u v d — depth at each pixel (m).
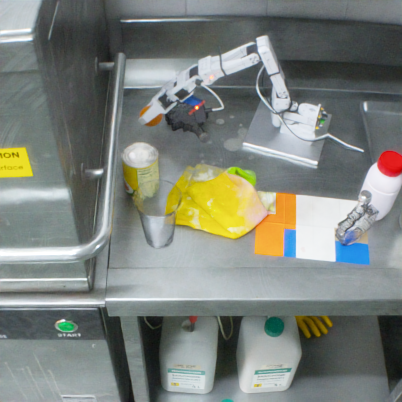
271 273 1.227
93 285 1.240
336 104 1.495
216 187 1.332
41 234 1.072
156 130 1.455
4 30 0.713
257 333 1.715
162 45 1.517
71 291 1.227
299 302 1.201
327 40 1.482
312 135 1.404
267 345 1.698
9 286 1.213
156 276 1.230
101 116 1.358
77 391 1.607
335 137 1.434
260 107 1.476
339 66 1.528
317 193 1.347
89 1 1.121
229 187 1.334
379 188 1.213
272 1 1.414
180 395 1.907
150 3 1.430
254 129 1.437
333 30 1.453
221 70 1.268
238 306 1.217
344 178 1.368
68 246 1.102
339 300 1.195
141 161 1.271
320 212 1.318
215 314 1.245
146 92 1.508
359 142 1.426
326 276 1.221
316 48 1.507
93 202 1.251
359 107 1.489
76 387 1.584
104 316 1.314
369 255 1.261
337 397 1.886
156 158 1.275
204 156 1.408
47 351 1.408
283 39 1.488
